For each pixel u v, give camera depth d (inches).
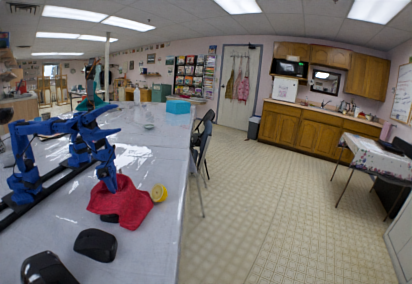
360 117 90.85
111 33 140.41
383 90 76.98
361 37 72.71
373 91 81.44
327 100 112.10
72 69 293.41
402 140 50.82
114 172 18.13
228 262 37.49
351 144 57.00
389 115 70.37
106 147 17.56
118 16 97.64
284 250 40.51
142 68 211.93
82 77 319.84
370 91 82.80
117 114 62.59
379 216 47.47
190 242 43.30
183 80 186.46
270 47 127.42
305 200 63.46
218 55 155.45
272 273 33.62
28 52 153.83
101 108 13.12
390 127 65.62
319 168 93.21
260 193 68.53
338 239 41.34
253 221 52.72
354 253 34.49
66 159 23.82
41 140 30.19
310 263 34.90
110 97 294.85
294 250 40.10
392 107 66.56
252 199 64.49
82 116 12.37
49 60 244.26
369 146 50.49
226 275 33.71
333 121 94.70
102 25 112.76
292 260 36.82
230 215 55.37
